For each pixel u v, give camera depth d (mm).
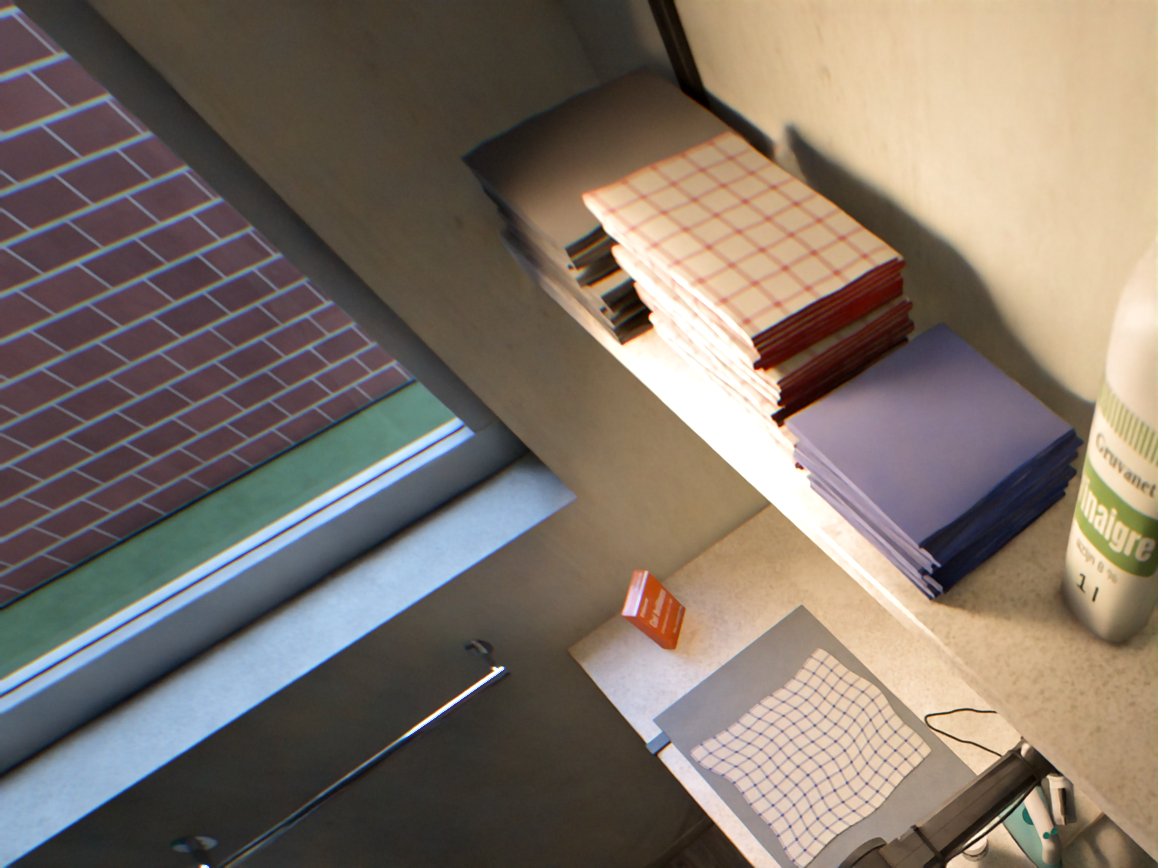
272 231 544
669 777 1436
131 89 453
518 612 856
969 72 285
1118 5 224
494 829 1129
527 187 401
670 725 905
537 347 655
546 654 940
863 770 886
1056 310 347
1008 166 304
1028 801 736
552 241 390
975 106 294
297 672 712
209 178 502
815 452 352
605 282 414
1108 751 353
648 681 936
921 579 370
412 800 950
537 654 928
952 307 411
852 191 403
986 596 386
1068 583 359
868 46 315
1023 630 378
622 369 732
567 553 848
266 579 714
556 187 401
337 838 900
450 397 720
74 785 664
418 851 1032
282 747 753
